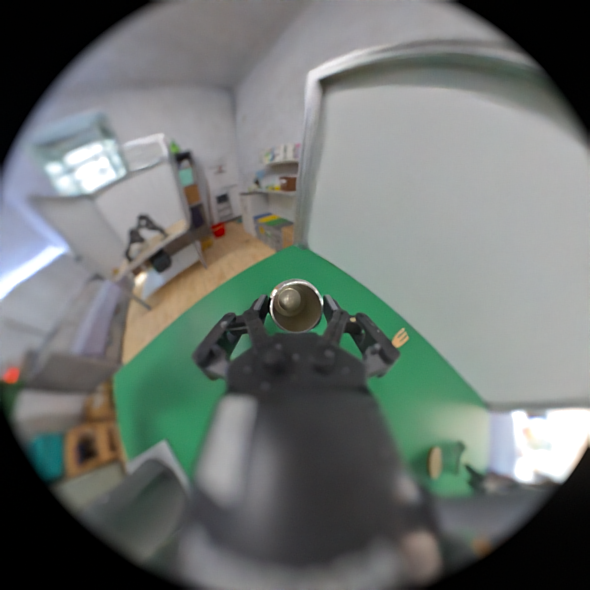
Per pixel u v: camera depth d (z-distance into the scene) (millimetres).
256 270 509
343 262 533
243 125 732
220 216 2337
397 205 234
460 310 185
